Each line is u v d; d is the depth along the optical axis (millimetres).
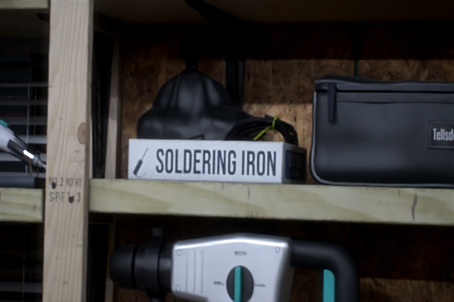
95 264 2173
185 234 2169
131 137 2204
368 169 1808
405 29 2075
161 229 1930
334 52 2107
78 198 1898
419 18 2026
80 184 1898
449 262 2040
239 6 1978
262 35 2144
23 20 2051
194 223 2166
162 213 1880
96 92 2184
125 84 2211
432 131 1784
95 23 2102
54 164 1912
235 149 1861
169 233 2178
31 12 1966
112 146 2193
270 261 1844
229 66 2134
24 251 2268
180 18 2119
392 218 1782
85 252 1904
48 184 1913
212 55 2168
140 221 2194
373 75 2087
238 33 2154
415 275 2055
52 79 1918
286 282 1872
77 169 1901
